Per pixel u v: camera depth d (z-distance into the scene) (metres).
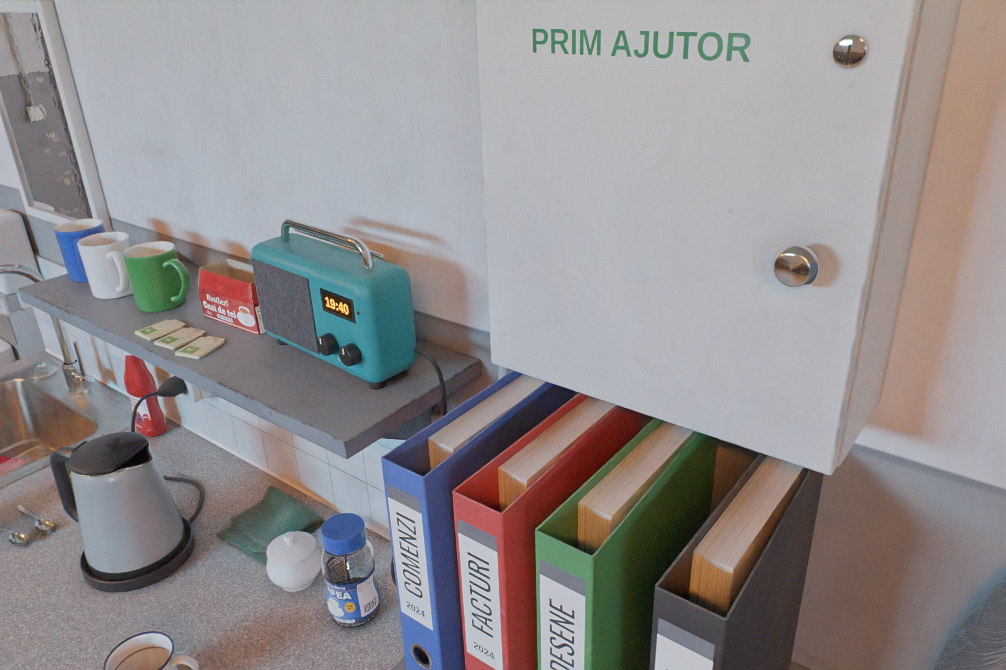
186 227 1.427
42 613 1.231
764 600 0.677
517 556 0.730
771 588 0.693
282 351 1.107
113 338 1.189
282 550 1.236
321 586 1.265
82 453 1.243
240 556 1.336
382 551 1.336
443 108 0.945
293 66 1.085
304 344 1.045
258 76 1.141
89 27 1.383
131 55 1.331
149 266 1.214
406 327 0.984
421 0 0.906
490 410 0.872
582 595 0.657
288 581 1.226
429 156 0.988
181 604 1.239
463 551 0.742
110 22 1.335
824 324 0.591
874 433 0.756
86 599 1.256
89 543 1.254
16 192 1.862
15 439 1.994
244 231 1.313
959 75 0.608
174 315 1.237
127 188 1.513
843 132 0.534
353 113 1.045
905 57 0.496
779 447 0.654
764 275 0.607
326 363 1.068
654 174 0.634
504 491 0.779
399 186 1.041
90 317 1.241
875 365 0.670
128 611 1.229
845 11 0.506
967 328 0.671
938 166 0.640
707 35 0.566
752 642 0.675
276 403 0.974
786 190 0.572
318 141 1.110
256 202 1.260
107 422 1.750
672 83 0.596
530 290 0.762
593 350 0.741
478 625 0.772
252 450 1.571
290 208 1.209
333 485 1.421
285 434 1.463
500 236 0.761
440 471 0.762
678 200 0.629
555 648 0.708
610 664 0.730
